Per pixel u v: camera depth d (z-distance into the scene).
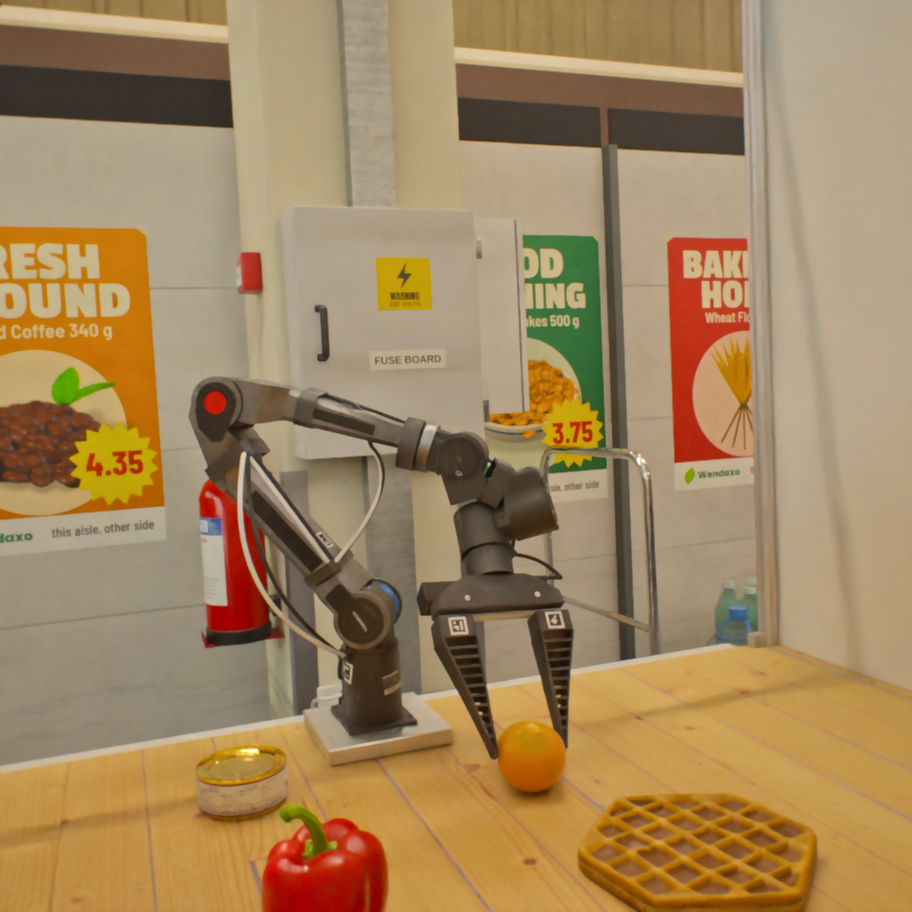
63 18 4.952
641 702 1.100
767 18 1.244
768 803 0.823
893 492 1.097
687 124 2.936
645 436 2.935
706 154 2.969
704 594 3.041
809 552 1.238
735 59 6.494
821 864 0.717
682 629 3.016
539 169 2.764
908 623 1.089
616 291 2.825
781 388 1.268
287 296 1.955
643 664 1.249
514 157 2.734
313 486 2.020
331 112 1.998
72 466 2.343
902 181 1.054
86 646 2.374
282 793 0.866
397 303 1.932
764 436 1.285
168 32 5.142
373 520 2.019
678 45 6.325
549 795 0.861
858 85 1.105
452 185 2.102
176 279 2.412
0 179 2.257
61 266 2.313
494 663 2.783
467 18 5.809
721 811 0.777
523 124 2.737
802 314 1.220
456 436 0.975
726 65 6.501
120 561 2.394
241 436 1.018
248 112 2.119
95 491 2.364
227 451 0.996
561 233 2.799
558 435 2.824
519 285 2.178
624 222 2.874
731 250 3.017
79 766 0.986
